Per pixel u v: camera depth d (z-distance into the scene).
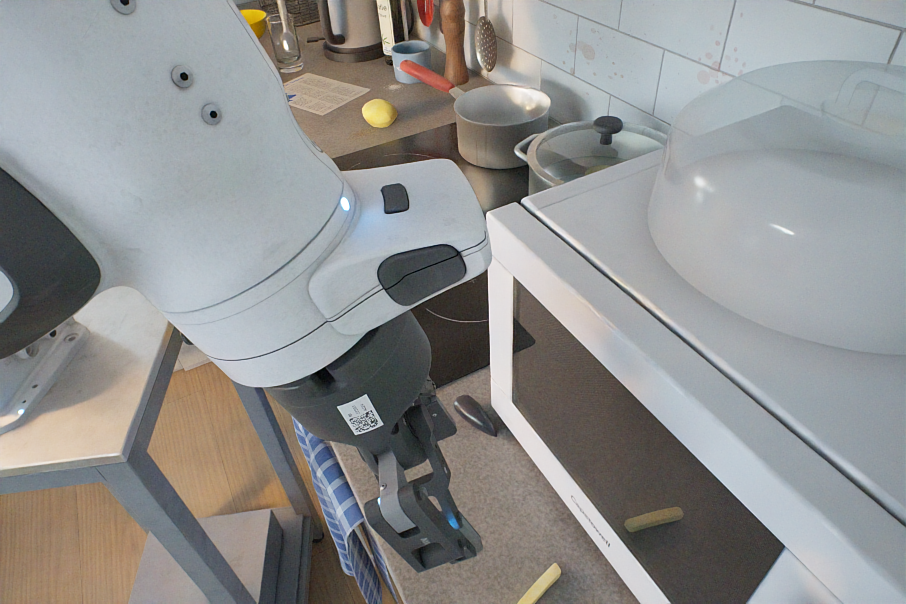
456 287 0.785
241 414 1.808
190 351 1.924
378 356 0.248
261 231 0.193
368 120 1.146
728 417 0.305
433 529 0.267
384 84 1.322
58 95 0.150
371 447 0.272
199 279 0.194
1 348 0.198
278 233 0.196
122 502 1.277
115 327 0.758
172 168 0.168
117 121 0.157
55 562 1.492
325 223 0.209
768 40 0.695
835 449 0.285
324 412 0.253
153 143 0.163
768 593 0.316
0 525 1.578
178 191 0.173
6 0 0.138
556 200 0.461
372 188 0.242
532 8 1.073
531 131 0.971
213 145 0.172
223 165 0.177
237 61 0.176
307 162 0.207
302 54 1.501
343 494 0.775
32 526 1.570
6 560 1.504
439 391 0.660
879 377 0.315
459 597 0.495
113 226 0.178
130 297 0.802
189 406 1.844
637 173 0.485
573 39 1.003
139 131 0.160
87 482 0.642
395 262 0.213
